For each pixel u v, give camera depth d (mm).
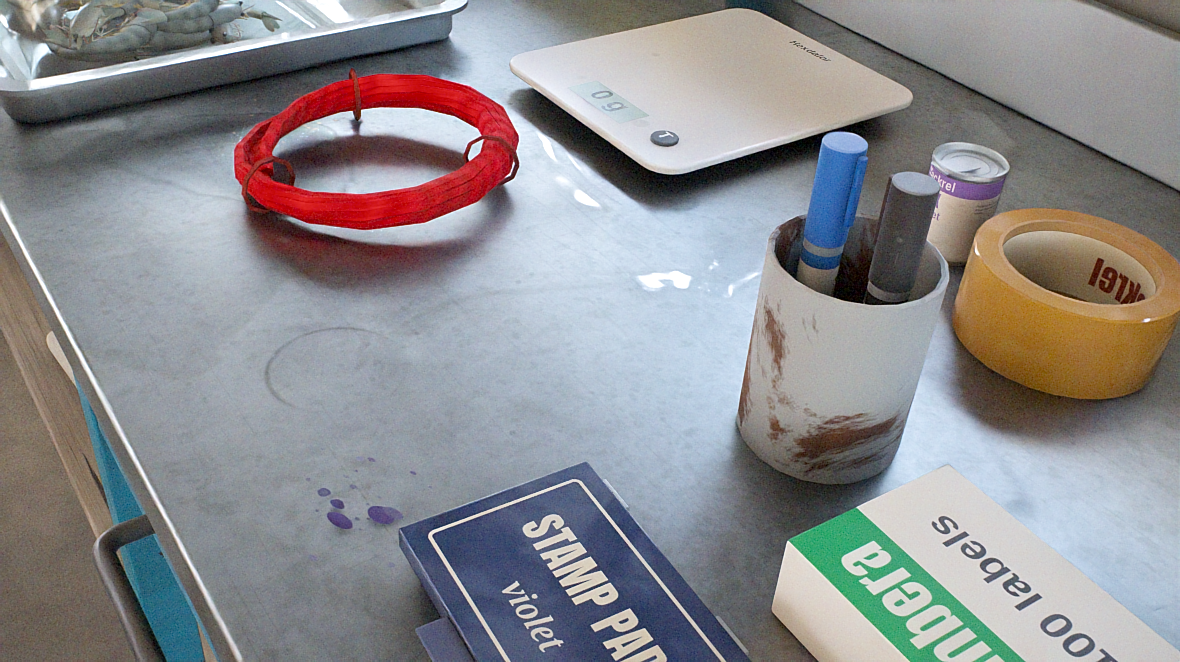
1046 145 784
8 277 1630
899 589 403
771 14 951
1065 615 398
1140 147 753
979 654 382
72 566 1536
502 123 700
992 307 563
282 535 460
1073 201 722
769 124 744
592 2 949
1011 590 406
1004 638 388
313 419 516
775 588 452
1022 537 427
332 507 473
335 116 756
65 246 616
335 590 439
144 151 704
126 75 723
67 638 1443
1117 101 756
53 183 667
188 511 467
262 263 614
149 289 589
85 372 538
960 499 441
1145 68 733
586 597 422
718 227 671
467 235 648
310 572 445
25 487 1647
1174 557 479
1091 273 612
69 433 1381
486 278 615
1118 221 705
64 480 1662
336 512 470
